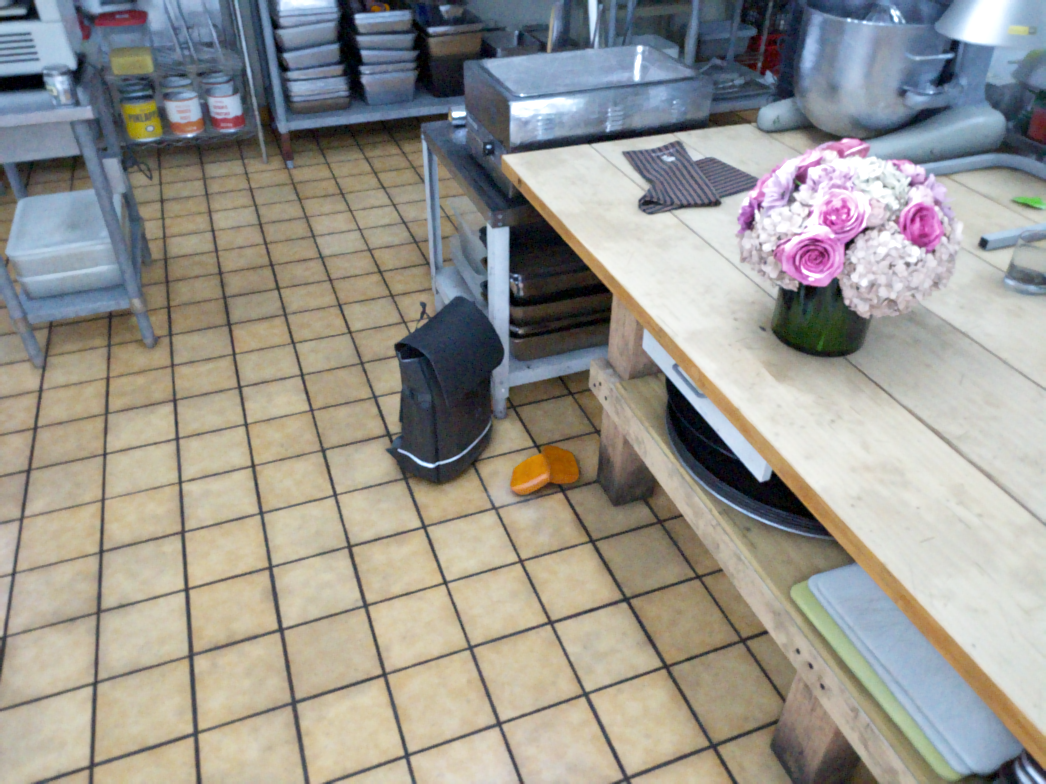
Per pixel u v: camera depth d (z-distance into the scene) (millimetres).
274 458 2379
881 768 1275
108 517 2185
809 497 1084
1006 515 1034
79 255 2652
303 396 2614
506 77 2259
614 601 1982
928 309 1435
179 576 2029
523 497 2261
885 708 1271
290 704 1758
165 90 4033
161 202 3770
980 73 1961
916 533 1008
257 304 3058
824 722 1472
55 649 1858
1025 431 1167
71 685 1786
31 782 1615
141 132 3886
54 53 2442
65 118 2298
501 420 2528
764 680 1813
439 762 1656
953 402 1220
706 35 4905
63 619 1923
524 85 2287
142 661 1835
